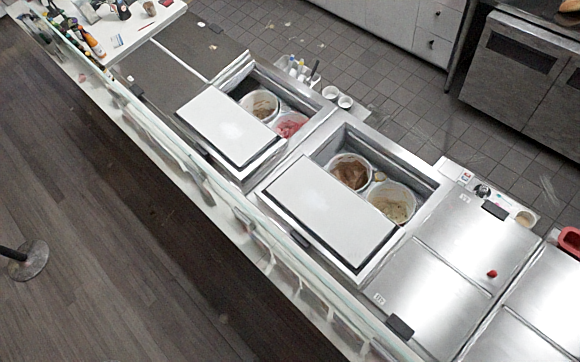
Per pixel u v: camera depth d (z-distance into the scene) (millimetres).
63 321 2560
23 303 2669
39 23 2666
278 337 2298
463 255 1490
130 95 2184
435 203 1636
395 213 2081
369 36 3363
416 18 2789
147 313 2495
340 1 3265
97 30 2525
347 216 1582
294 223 1615
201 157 1959
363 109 2050
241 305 2423
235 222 1696
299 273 1543
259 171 1832
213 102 2004
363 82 3127
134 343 2416
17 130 3501
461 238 1522
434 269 1482
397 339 1373
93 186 3058
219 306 2442
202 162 1880
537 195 2459
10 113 3626
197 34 2368
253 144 1831
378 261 1491
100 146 3248
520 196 2473
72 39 2266
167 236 2740
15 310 2653
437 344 1359
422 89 3001
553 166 2533
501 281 1424
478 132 2742
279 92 2270
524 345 1316
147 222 2821
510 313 1371
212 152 1859
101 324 2509
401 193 1956
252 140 1844
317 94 2024
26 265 2763
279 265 1565
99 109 3462
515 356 1305
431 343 1363
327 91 2116
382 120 2920
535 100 2297
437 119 2848
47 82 3756
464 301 1411
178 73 2229
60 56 2456
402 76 3093
